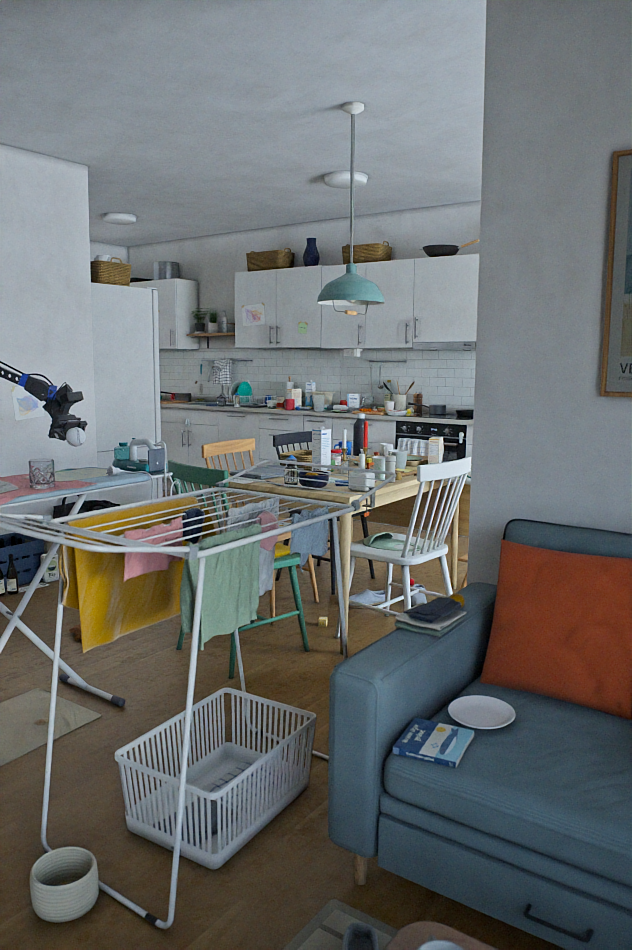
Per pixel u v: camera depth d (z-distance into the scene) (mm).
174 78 3218
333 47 2890
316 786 2228
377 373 6355
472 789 1515
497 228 2266
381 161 4562
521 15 2135
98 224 6694
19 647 3291
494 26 2187
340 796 1720
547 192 2162
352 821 1708
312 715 2207
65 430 2591
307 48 2901
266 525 1853
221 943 1601
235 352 7269
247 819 1936
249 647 3332
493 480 2380
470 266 5405
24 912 1679
